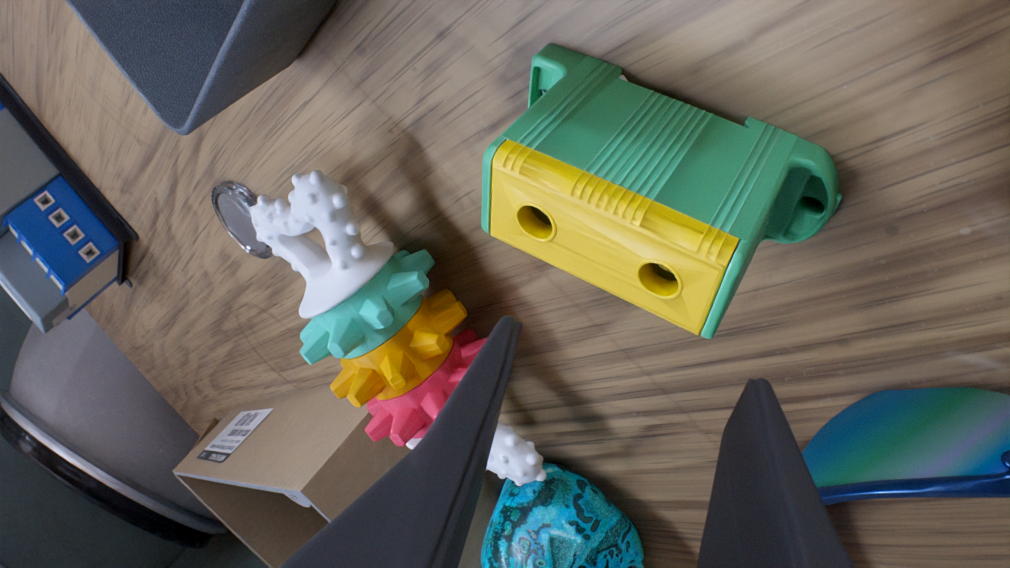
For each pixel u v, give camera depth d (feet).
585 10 0.558
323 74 0.802
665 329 0.753
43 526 3.823
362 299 0.811
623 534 1.018
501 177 0.499
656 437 0.895
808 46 0.471
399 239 0.936
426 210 0.860
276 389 1.692
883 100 0.462
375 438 0.895
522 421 1.070
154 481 3.055
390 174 0.855
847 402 0.665
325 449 1.094
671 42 0.533
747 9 0.480
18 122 1.534
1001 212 0.455
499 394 0.273
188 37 0.749
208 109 0.676
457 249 0.876
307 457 1.122
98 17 0.690
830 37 0.457
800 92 0.497
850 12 0.437
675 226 0.449
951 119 0.439
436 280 0.949
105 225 1.587
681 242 0.446
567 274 0.788
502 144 0.498
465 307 0.952
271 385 1.695
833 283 0.588
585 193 0.470
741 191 0.473
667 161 0.492
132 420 2.985
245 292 1.391
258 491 2.005
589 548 0.981
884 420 0.579
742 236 0.443
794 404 0.711
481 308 0.931
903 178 0.489
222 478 1.399
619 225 0.464
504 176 0.497
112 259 1.663
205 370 2.000
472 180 0.776
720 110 0.548
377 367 0.842
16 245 1.548
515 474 0.906
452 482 0.229
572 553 0.970
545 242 0.517
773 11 0.469
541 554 0.963
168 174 1.249
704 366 0.755
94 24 0.685
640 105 0.536
